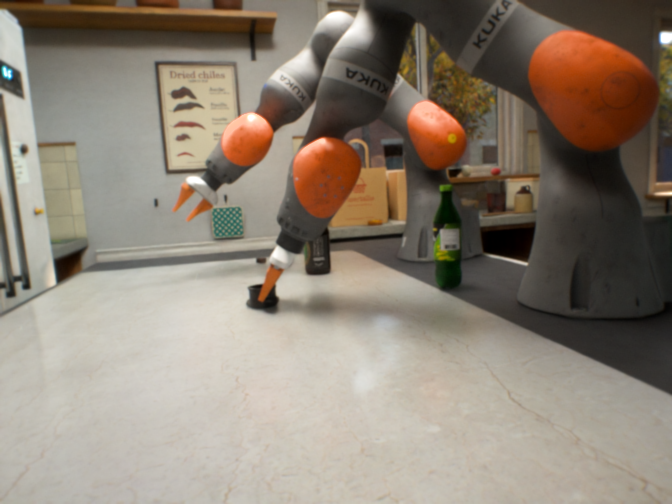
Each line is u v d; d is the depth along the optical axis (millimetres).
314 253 1256
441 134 1312
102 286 1274
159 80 2607
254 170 2810
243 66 2723
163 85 2627
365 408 493
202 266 1536
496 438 422
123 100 2587
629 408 463
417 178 1451
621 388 507
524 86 766
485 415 465
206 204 1310
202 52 2658
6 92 1509
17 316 982
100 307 1025
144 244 2705
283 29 2753
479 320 781
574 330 707
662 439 406
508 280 1079
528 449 402
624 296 748
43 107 2494
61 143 2524
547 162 863
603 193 771
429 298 949
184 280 1299
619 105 691
